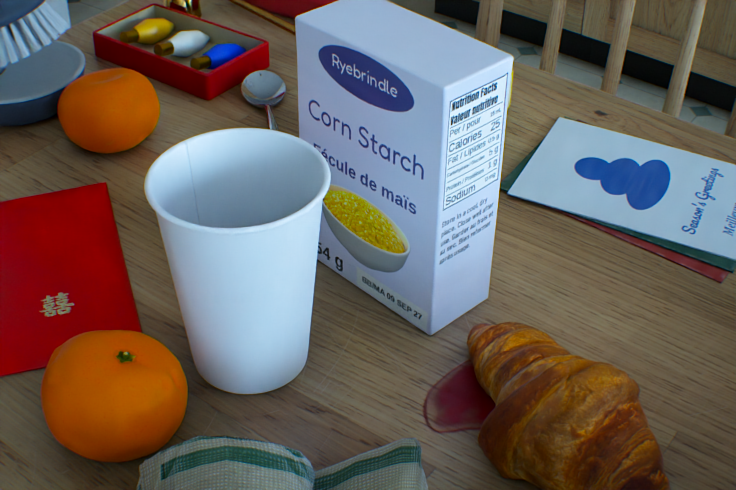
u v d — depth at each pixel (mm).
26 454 482
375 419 506
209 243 450
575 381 452
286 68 797
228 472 412
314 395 519
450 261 533
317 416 507
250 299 473
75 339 479
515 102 759
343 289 585
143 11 837
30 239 608
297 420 505
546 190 661
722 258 608
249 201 527
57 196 650
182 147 497
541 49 2503
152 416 460
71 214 630
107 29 812
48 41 703
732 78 2158
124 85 673
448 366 537
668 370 534
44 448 485
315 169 493
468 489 471
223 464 414
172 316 565
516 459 454
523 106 755
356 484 433
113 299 566
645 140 713
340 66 512
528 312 571
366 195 541
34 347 535
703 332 558
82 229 617
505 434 449
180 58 804
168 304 573
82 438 455
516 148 708
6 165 685
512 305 576
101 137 669
